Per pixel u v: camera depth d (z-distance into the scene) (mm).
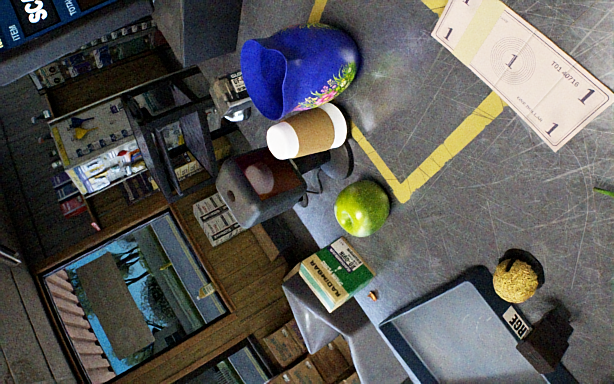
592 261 269
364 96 433
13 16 440
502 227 343
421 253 478
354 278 595
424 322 537
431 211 426
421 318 540
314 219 712
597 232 256
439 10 292
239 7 566
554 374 329
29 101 3965
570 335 286
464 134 335
